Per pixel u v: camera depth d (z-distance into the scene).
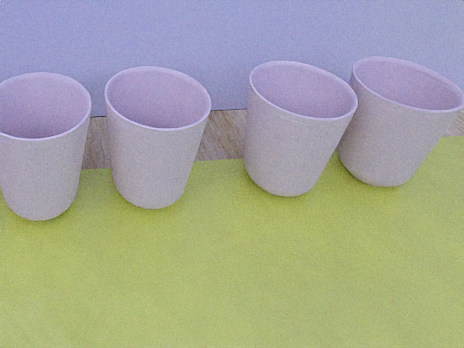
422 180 0.381
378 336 0.271
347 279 0.298
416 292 0.296
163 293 0.290
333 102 0.355
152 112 0.375
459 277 0.309
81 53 0.424
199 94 0.340
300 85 0.376
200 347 0.259
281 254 0.316
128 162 0.322
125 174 0.331
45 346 0.258
